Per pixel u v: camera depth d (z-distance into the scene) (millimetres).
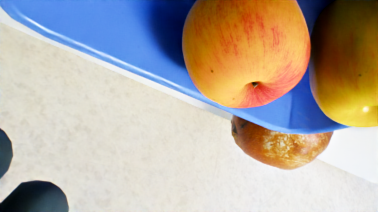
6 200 83
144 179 341
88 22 185
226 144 436
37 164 277
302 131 274
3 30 286
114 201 314
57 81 306
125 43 197
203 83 174
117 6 194
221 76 164
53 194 86
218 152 423
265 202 459
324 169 589
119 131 336
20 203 81
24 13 163
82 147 306
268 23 155
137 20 202
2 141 74
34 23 167
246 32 155
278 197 481
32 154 276
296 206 505
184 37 184
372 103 169
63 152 293
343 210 597
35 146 279
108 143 324
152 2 207
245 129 323
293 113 276
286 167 329
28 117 281
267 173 478
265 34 154
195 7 177
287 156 313
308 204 528
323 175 581
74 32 180
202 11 169
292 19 162
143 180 340
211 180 403
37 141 281
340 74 172
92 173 306
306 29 170
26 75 289
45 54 305
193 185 382
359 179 672
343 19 177
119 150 330
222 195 408
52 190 86
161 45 211
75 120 308
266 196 464
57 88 304
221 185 412
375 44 163
